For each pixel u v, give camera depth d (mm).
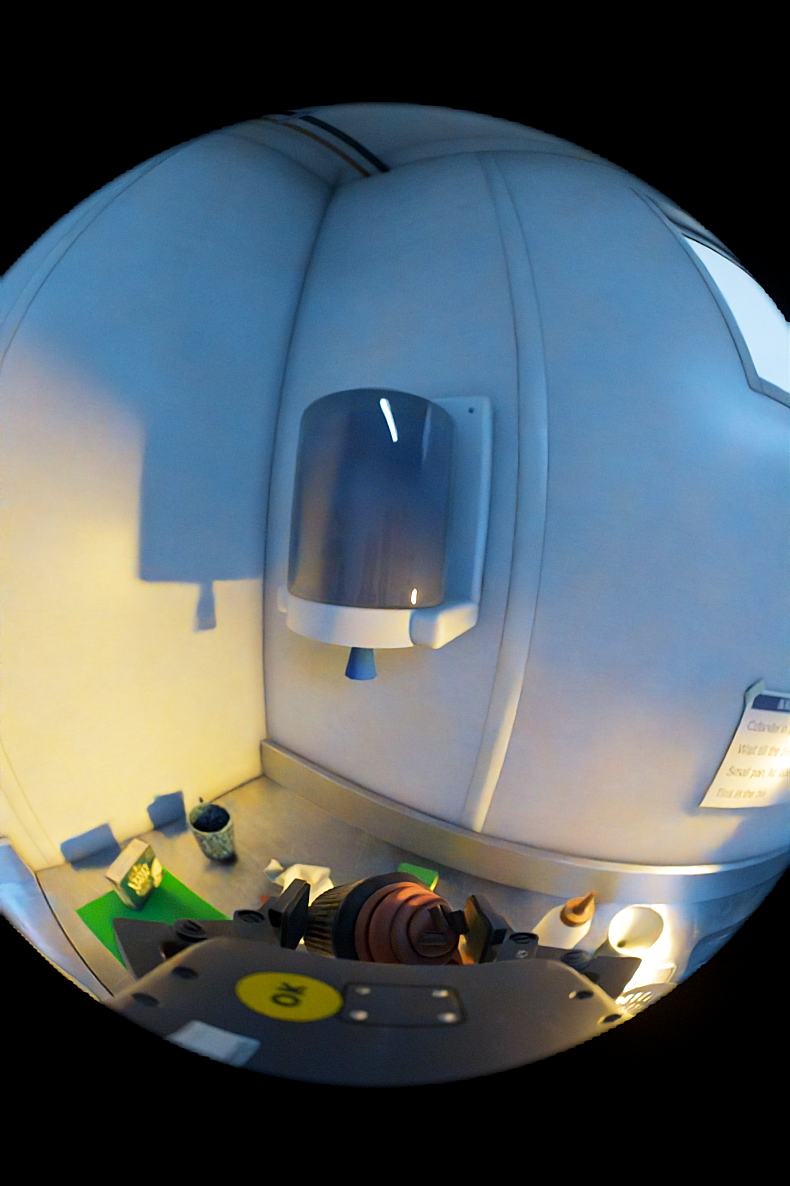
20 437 241
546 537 417
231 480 590
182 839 479
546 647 429
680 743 322
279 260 505
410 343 480
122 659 451
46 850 258
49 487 307
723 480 267
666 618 337
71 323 233
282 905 84
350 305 529
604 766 386
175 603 531
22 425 238
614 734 380
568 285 323
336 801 628
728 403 233
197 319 423
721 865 218
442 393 466
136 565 458
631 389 320
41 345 207
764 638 244
